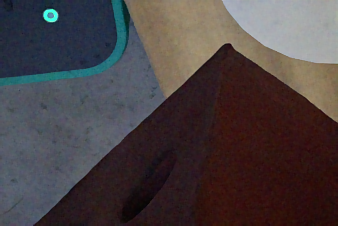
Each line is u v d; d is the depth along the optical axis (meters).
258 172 0.125
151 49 0.479
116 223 0.132
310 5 0.198
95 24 1.224
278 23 0.200
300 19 0.200
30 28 1.226
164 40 0.476
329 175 0.138
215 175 0.117
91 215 0.145
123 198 0.138
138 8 0.465
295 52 0.204
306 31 0.201
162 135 0.142
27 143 1.649
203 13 0.467
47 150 1.658
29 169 1.682
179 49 0.479
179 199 0.116
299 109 0.146
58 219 0.160
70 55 1.250
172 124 0.142
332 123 0.150
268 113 0.139
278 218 0.120
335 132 0.148
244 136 0.129
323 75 0.489
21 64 1.258
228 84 0.137
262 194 0.122
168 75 0.488
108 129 1.632
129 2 0.464
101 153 1.662
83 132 1.636
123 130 1.634
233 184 0.118
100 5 1.208
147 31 0.473
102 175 0.155
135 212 0.137
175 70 0.486
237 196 0.117
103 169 0.158
